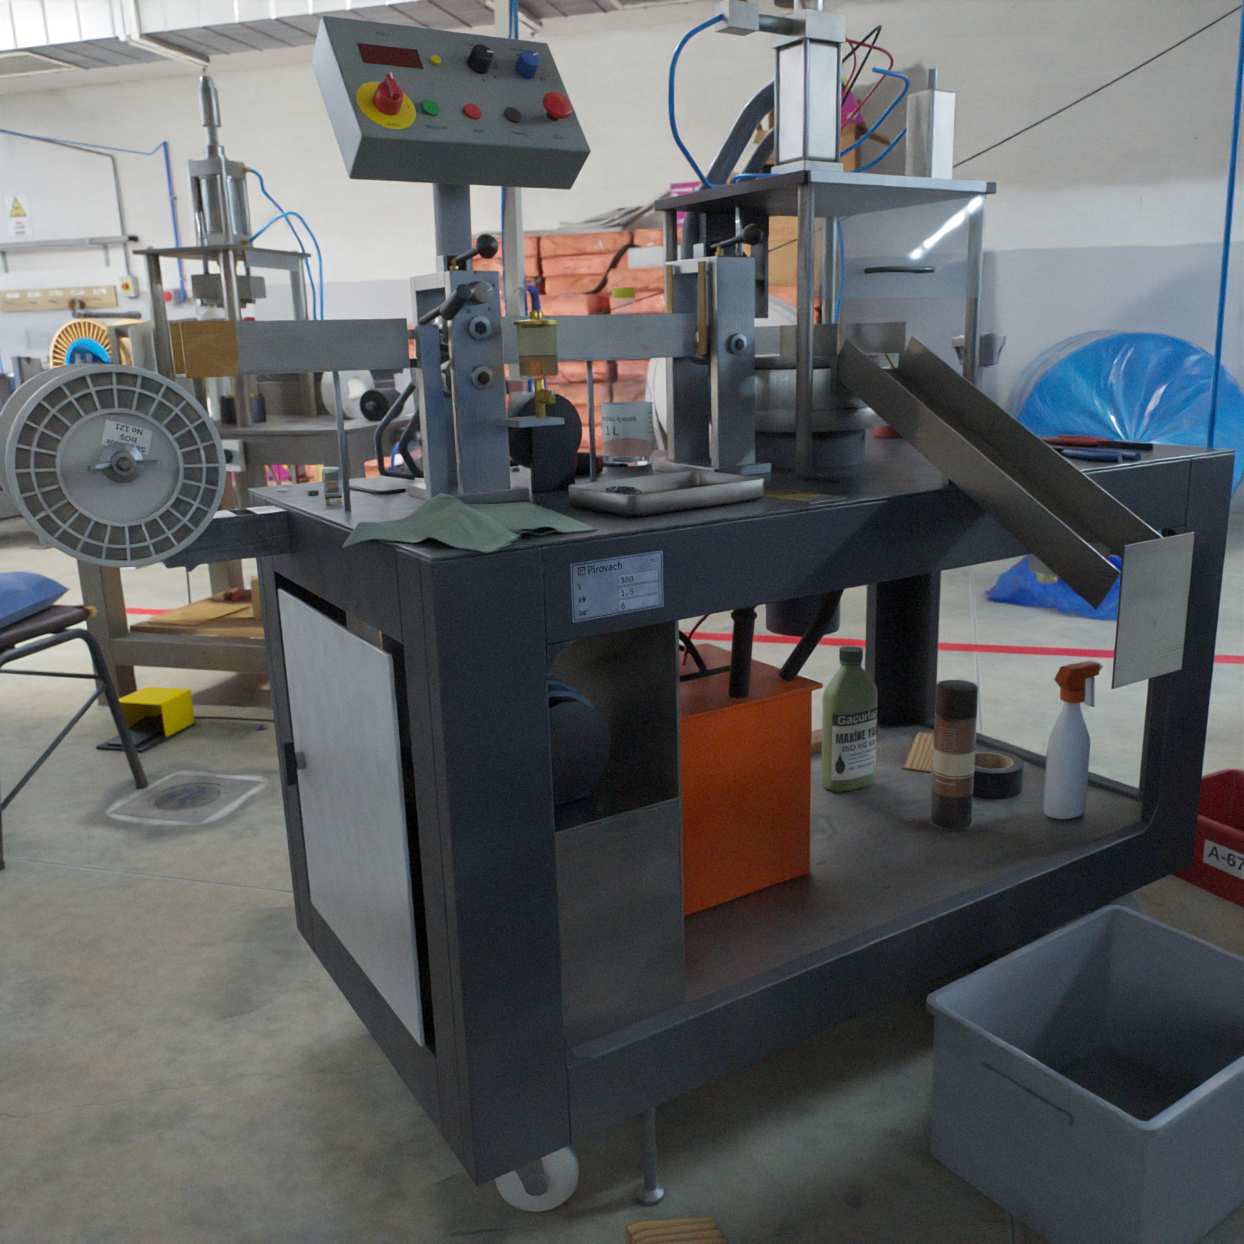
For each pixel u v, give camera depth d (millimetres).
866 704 1949
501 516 1228
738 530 1217
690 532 1184
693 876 1560
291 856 1697
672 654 1248
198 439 1145
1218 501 1699
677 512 1250
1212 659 1775
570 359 1427
